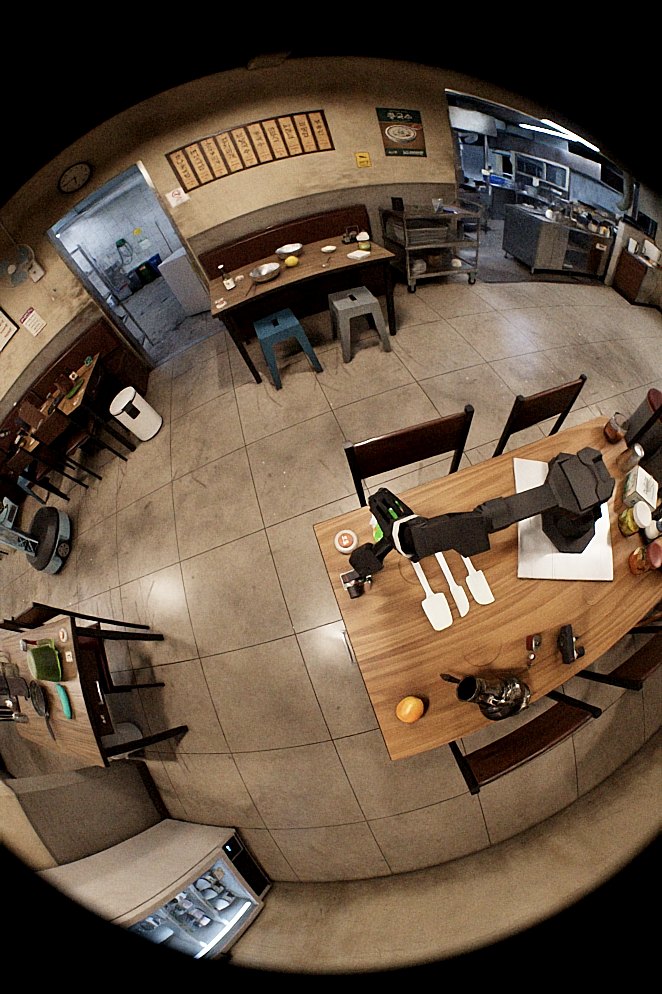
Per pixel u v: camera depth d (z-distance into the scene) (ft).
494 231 9.214
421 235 6.099
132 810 2.844
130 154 1.728
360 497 3.345
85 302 5.175
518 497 1.345
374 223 6.039
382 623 2.376
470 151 7.898
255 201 4.665
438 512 2.605
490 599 2.223
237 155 3.075
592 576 2.014
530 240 5.855
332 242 5.285
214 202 4.308
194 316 9.473
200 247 5.469
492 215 9.847
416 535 1.385
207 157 2.853
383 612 2.407
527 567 2.224
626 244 3.779
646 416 3.536
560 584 2.114
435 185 4.653
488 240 8.691
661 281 3.755
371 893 1.917
